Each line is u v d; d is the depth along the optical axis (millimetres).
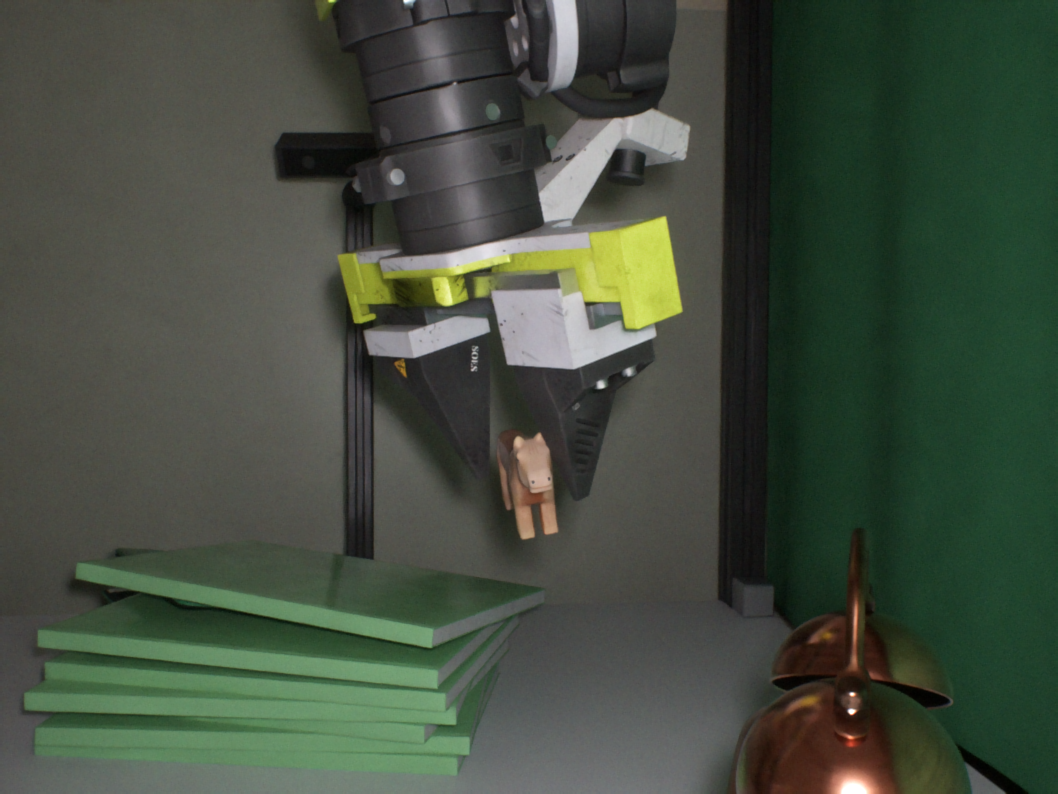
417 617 542
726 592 882
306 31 963
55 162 944
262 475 978
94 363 956
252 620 601
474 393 447
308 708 534
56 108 942
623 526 1020
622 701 644
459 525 1001
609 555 1020
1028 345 514
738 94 853
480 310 408
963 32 570
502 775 532
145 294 958
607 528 1018
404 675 521
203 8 952
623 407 1014
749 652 748
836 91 742
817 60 772
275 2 959
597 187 1001
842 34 732
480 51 367
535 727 599
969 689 565
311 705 534
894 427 652
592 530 1016
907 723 216
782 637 787
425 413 993
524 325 362
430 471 996
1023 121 517
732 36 869
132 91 948
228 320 968
